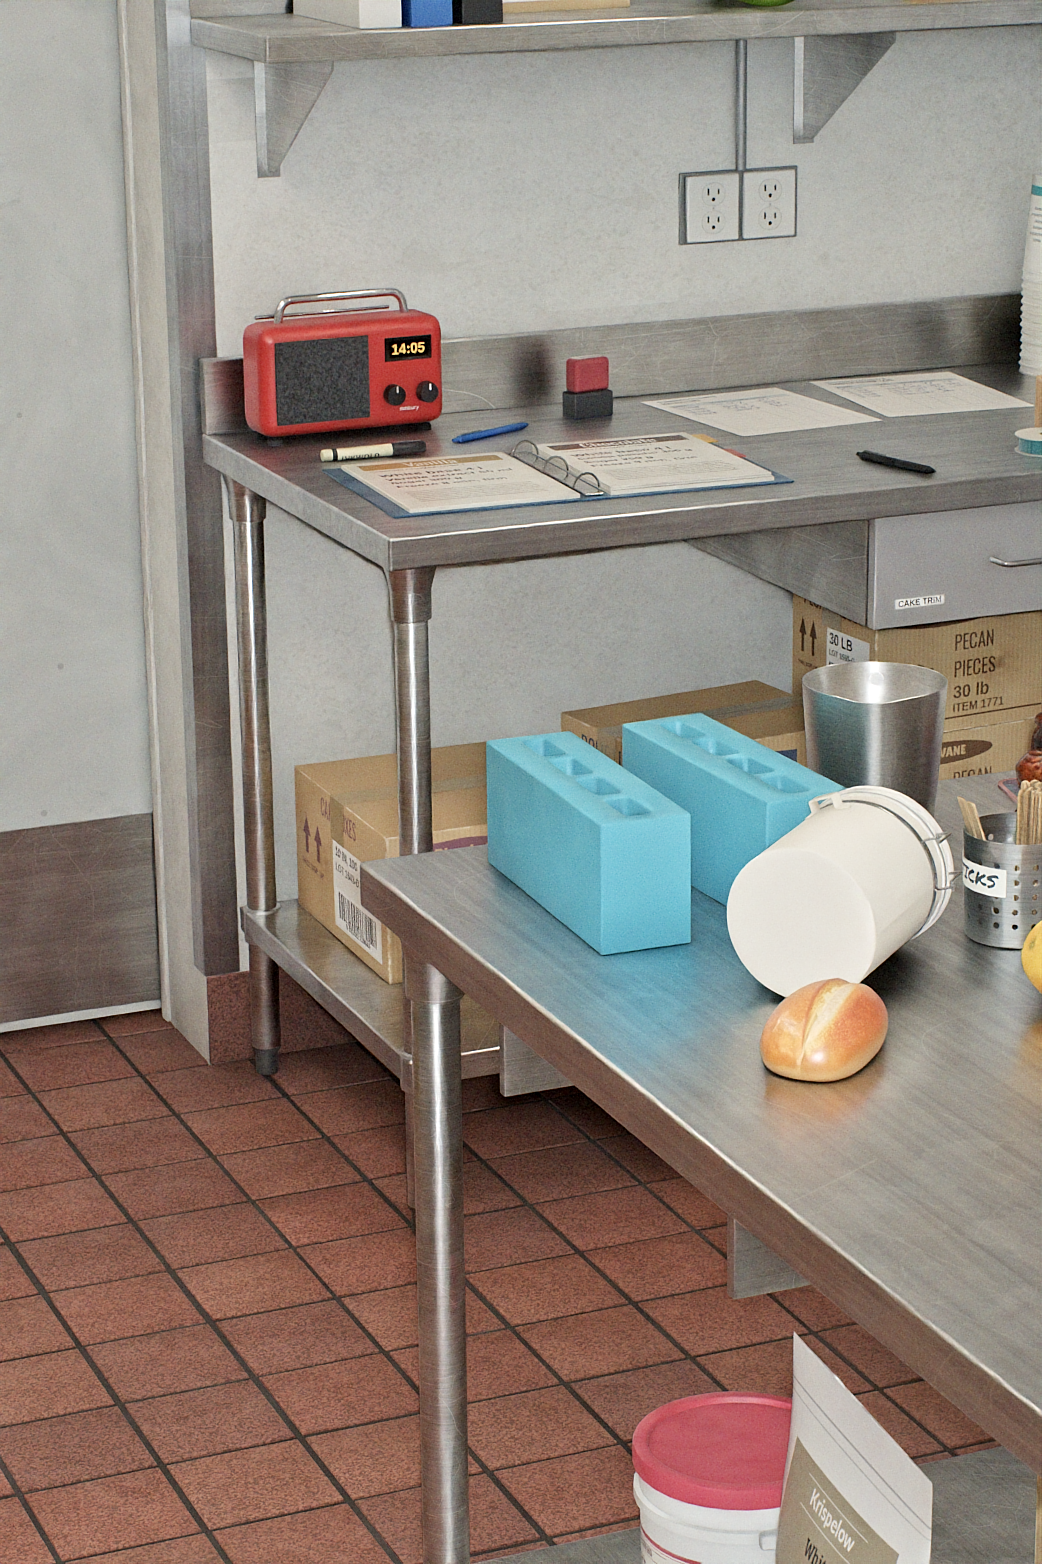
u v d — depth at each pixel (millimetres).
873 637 4815
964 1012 2549
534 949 2691
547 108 4752
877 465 4410
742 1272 2526
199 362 4636
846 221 4974
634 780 2754
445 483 4299
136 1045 5003
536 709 4987
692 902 2793
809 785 2735
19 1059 4956
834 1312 4138
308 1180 4532
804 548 4521
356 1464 3792
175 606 4808
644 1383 3968
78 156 4732
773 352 4944
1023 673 4942
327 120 4635
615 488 4248
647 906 2677
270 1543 3631
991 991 2590
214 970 4896
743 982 2615
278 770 4856
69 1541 3640
